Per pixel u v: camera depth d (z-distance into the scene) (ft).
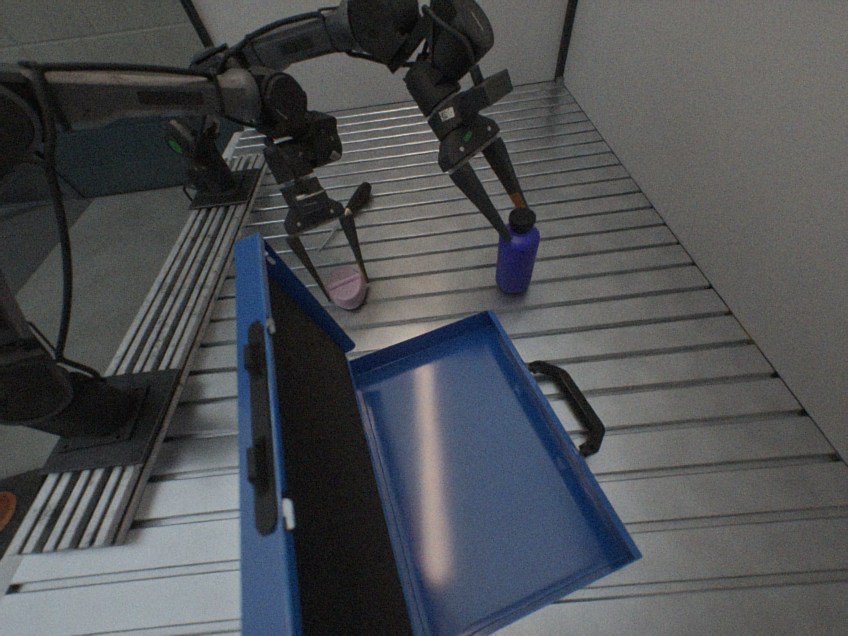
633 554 1.099
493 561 1.252
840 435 1.336
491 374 1.680
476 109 1.294
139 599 1.295
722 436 1.424
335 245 2.358
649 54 2.147
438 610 1.188
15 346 1.180
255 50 1.583
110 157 7.085
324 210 1.794
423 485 1.420
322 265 2.260
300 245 1.808
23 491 3.969
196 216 2.553
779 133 1.428
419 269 2.144
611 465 1.400
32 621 1.290
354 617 0.717
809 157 1.329
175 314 1.990
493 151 1.568
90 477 1.495
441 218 2.412
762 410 1.469
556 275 2.009
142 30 5.542
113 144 6.888
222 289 2.209
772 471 1.337
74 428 1.430
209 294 2.086
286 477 0.691
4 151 0.931
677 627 1.113
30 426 1.422
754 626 1.099
